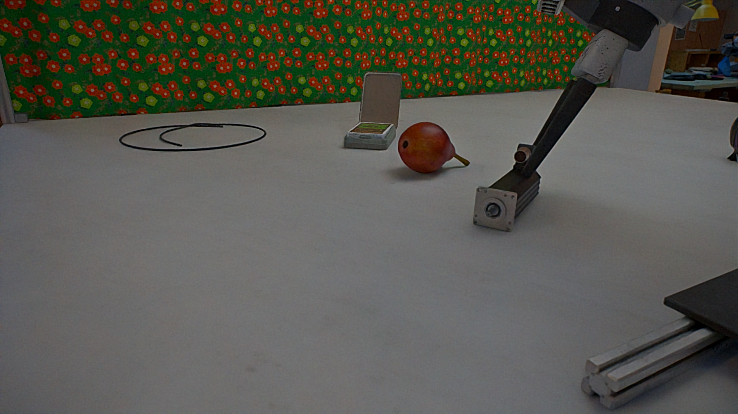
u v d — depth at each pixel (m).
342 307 0.338
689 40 3.955
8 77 0.928
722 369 0.284
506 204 0.463
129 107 1.036
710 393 0.265
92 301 0.339
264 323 0.318
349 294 0.355
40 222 0.470
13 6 0.893
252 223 0.478
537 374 0.277
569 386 0.268
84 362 0.278
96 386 0.260
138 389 0.259
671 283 0.381
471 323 0.323
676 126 1.027
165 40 1.013
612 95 1.510
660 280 0.385
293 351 0.292
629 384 0.249
